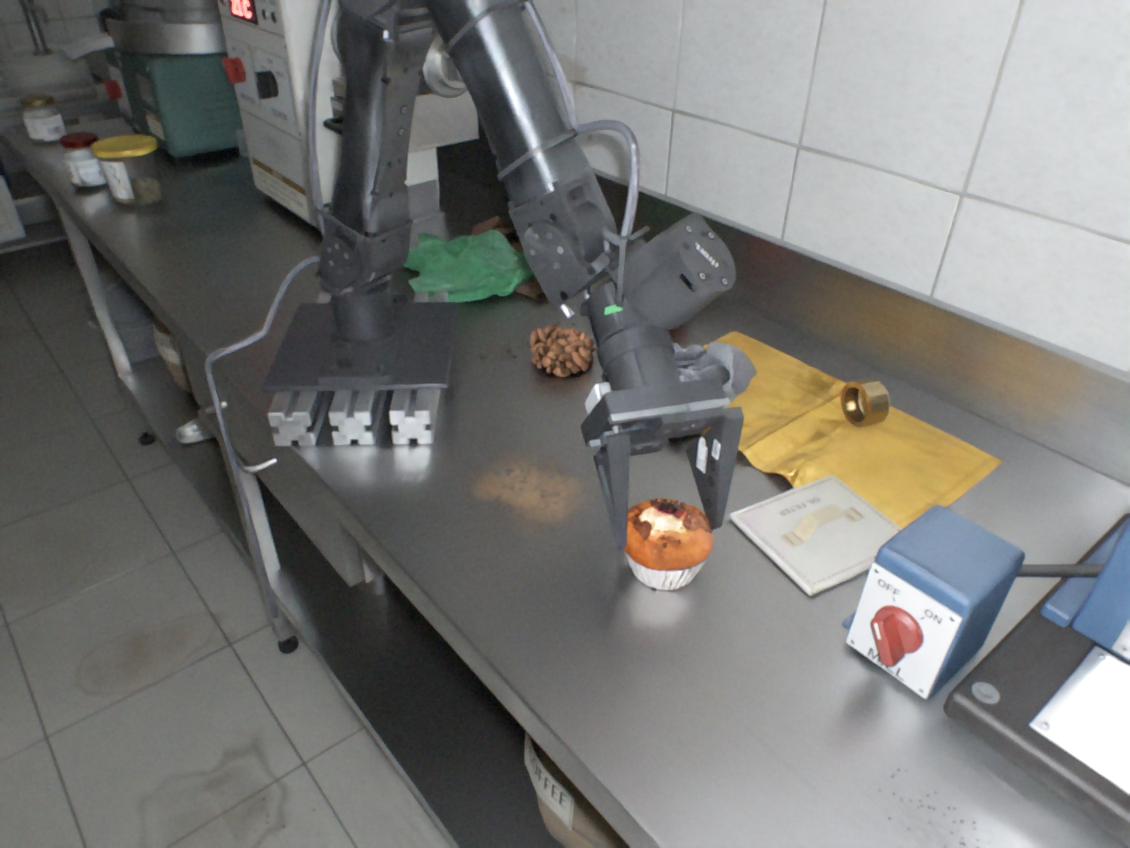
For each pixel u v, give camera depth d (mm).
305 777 1381
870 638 591
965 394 876
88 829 1302
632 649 611
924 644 554
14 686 1522
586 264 632
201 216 1315
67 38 3084
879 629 548
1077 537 718
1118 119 695
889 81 837
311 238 1246
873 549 691
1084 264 757
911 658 567
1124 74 680
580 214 638
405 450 809
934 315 871
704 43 997
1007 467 800
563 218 628
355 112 704
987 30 749
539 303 1077
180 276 1130
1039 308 803
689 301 605
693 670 596
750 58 954
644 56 1078
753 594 658
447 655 1323
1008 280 817
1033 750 509
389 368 828
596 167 1230
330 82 1134
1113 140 704
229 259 1179
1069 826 503
